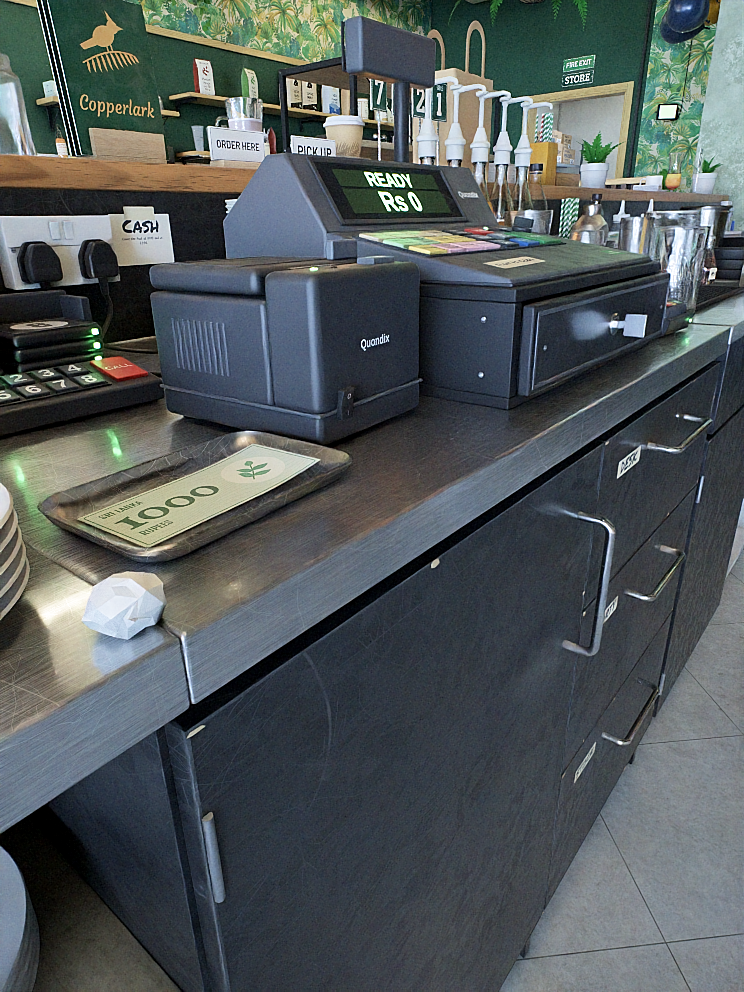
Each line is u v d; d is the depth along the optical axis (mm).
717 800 1265
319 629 373
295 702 361
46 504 386
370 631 404
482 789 630
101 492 415
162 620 291
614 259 759
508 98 1395
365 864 473
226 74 5050
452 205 870
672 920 1053
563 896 1093
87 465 482
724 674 1609
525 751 708
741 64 3321
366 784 446
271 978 409
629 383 683
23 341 613
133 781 351
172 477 444
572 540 666
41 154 4166
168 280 534
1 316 678
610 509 744
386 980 554
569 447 586
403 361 556
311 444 474
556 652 712
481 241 720
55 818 487
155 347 940
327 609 357
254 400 518
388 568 396
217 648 298
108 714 259
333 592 358
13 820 237
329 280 457
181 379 565
